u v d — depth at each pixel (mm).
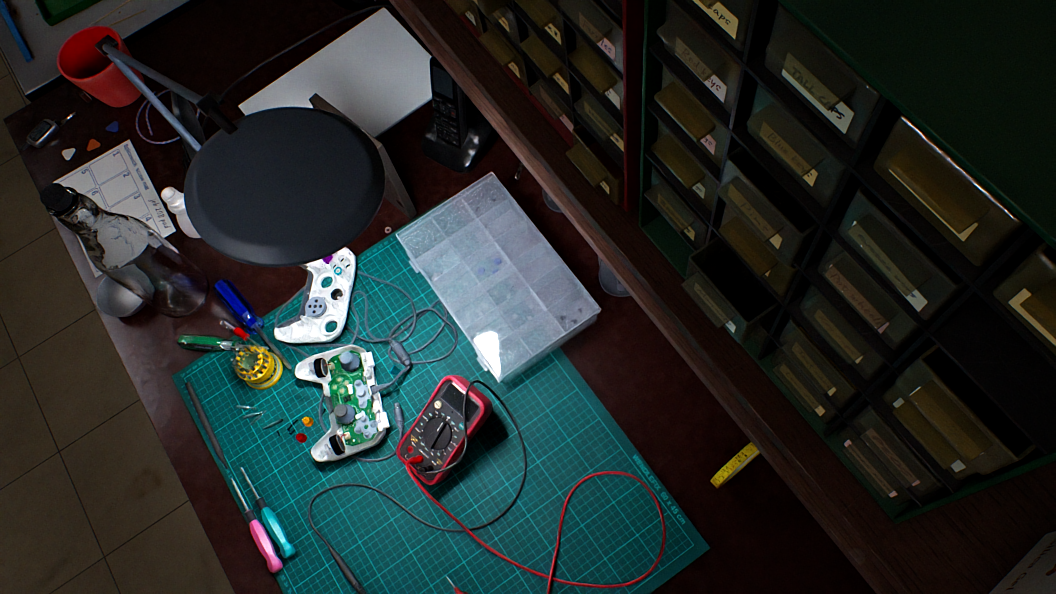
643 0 463
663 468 1045
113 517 1877
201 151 721
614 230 679
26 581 1842
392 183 1124
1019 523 561
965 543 560
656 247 669
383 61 1335
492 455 1072
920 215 349
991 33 313
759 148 434
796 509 1009
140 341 1195
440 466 1034
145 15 1438
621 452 1055
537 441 1073
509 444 1075
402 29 1357
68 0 1468
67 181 1317
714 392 794
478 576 1016
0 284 2149
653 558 1002
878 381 465
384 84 1318
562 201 886
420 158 1263
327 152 721
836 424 560
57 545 1866
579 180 700
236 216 684
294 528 1064
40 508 1904
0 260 2178
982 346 381
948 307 390
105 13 1450
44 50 1432
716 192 505
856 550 722
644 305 831
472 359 1126
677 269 656
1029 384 372
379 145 1050
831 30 321
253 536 1053
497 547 1027
